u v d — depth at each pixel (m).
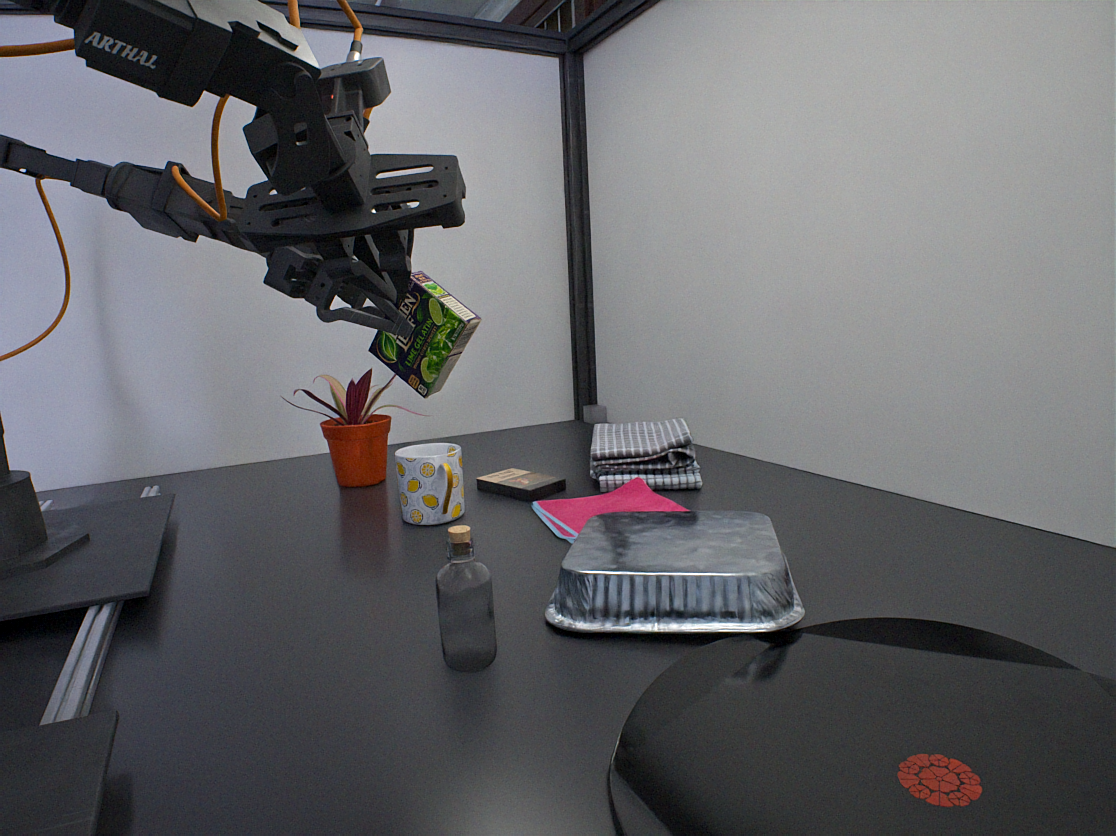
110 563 0.602
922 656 0.425
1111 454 0.580
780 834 0.284
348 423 0.979
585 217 1.382
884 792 0.304
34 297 0.966
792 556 0.631
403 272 0.468
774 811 0.299
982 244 0.672
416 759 0.358
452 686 0.434
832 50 0.803
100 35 0.235
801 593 0.549
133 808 0.311
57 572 0.578
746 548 0.531
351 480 0.962
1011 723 0.344
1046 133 0.593
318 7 1.079
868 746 0.340
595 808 0.316
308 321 1.184
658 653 0.466
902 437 0.795
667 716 0.380
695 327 1.128
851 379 0.854
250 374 1.148
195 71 0.268
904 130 0.733
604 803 0.319
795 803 0.303
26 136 0.926
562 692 0.422
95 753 0.317
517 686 0.431
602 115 1.297
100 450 1.044
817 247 0.875
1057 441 0.627
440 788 0.334
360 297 0.610
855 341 0.841
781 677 0.416
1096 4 0.526
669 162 1.131
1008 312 0.657
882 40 0.737
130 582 0.554
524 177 1.347
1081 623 0.453
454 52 1.241
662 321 1.210
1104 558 0.563
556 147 1.372
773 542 0.541
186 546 0.726
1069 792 0.284
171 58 0.258
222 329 1.115
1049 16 0.566
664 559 0.518
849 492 0.829
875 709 0.373
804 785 0.315
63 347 0.997
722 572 0.482
